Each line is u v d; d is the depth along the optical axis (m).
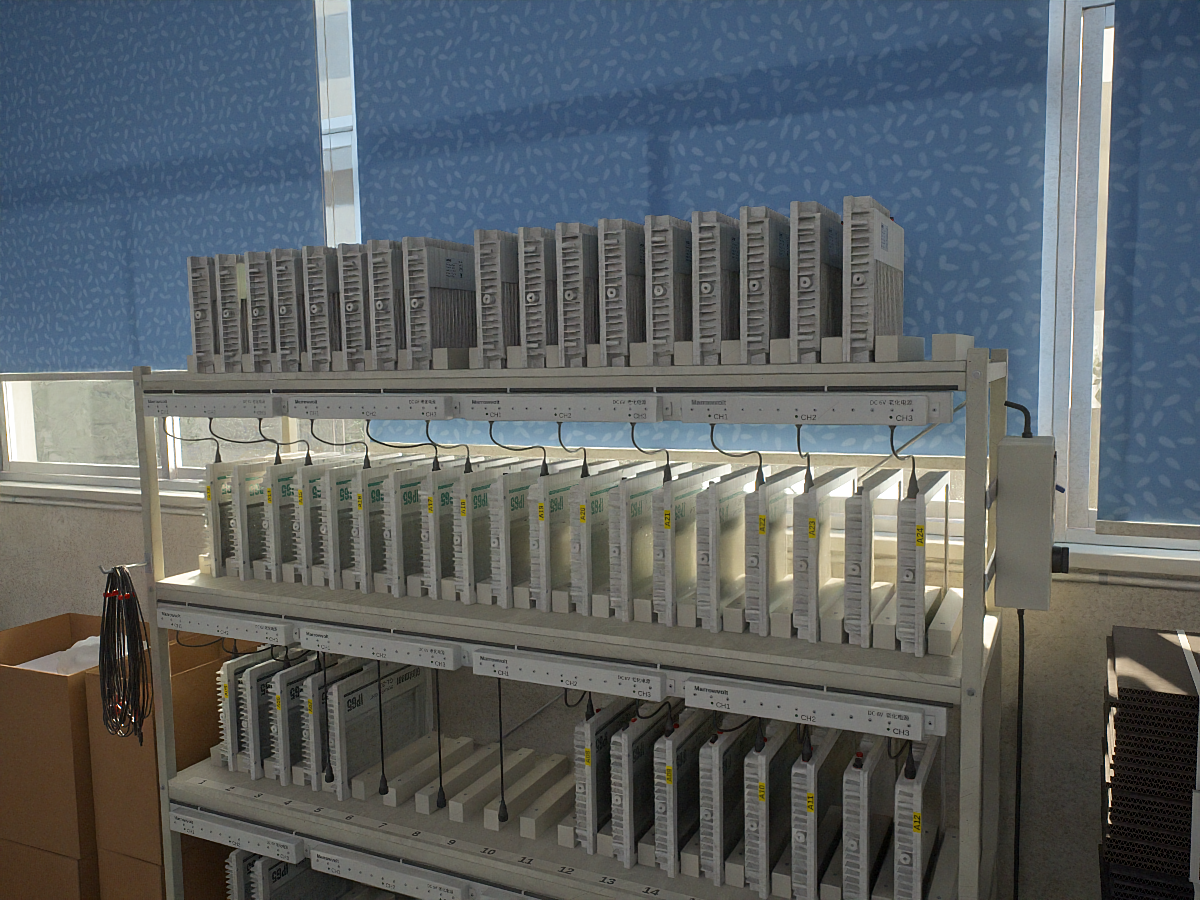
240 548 2.311
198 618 2.218
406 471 2.130
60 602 3.467
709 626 1.827
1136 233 1.840
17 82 3.213
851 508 1.689
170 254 2.980
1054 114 1.996
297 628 2.121
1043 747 2.053
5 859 2.697
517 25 2.377
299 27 2.675
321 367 2.185
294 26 2.682
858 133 2.046
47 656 3.030
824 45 2.059
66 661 2.770
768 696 1.624
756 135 2.142
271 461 2.387
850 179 2.062
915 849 1.665
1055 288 1.873
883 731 1.544
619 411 1.696
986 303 1.967
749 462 2.216
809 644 1.718
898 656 1.641
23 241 3.279
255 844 2.206
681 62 2.202
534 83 2.372
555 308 1.966
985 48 1.924
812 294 1.679
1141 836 1.505
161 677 2.360
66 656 2.775
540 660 1.821
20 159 3.245
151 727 2.451
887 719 1.539
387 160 2.587
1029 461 1.597
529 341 1.939
